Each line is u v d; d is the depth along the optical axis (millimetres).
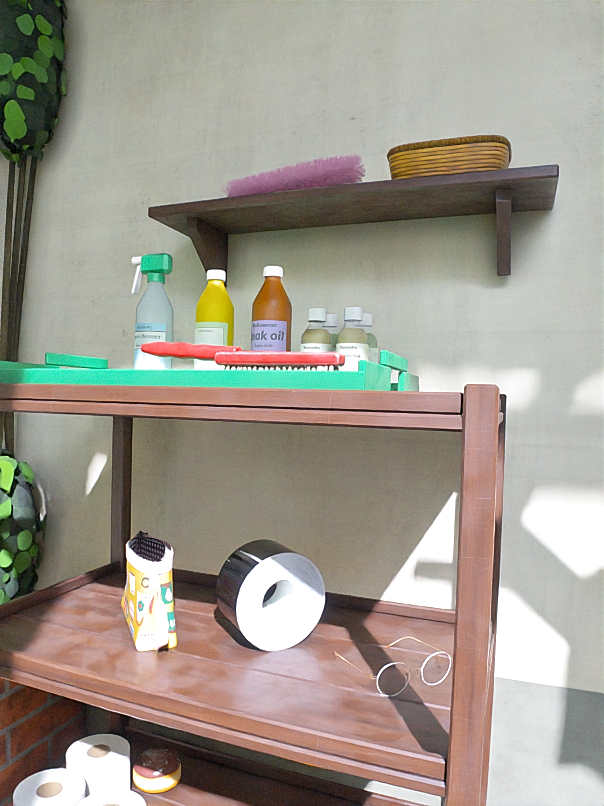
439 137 1056
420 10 1067
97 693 706
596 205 962
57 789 912
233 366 715
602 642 958
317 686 746
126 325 1305
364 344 886
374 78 1100
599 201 960
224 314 993
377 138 1098
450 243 1050
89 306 1343
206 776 1092
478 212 1005
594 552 963
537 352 997
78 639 863
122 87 1313
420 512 1070
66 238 1369
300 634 871
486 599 532
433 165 907
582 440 971
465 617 539
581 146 969
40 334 1397
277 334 949
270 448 1178
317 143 1142
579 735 967
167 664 794
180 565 1254
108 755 992
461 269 1043
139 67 1296
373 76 1100
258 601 837
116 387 692
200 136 1237
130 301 1301
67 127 1371
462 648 540
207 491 1230
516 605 1008
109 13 1329
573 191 975
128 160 1305
